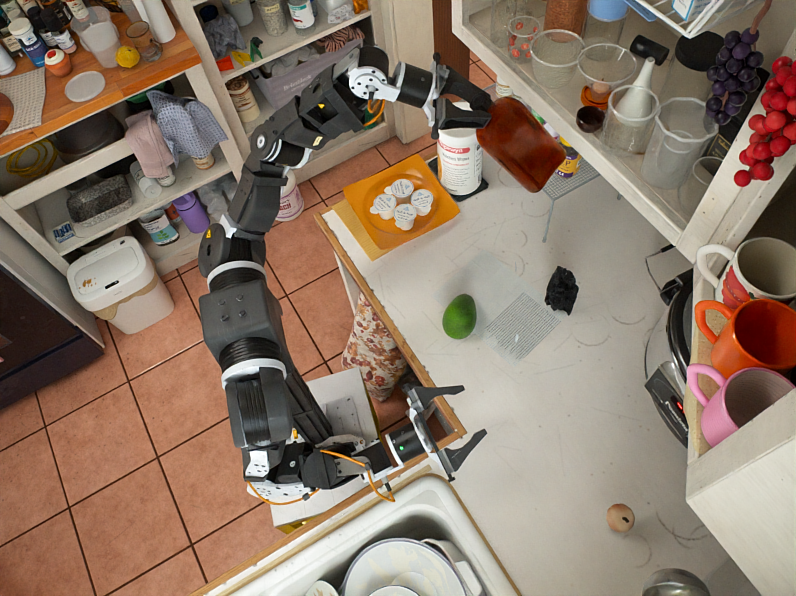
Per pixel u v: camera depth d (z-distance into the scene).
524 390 1.193
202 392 2.246
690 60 0.911
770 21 0.923
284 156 1.002
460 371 1.224
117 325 2.309
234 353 0.950
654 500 1.072
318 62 2.265
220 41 2.098
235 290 0.982
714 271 0.833
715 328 0.815
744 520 0.641
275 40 2.170
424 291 1.322
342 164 2.731
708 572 1.007
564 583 1.020
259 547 1.961
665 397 1.049
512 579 1.030
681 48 0.923
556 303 1.229
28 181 1.980
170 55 1.824
